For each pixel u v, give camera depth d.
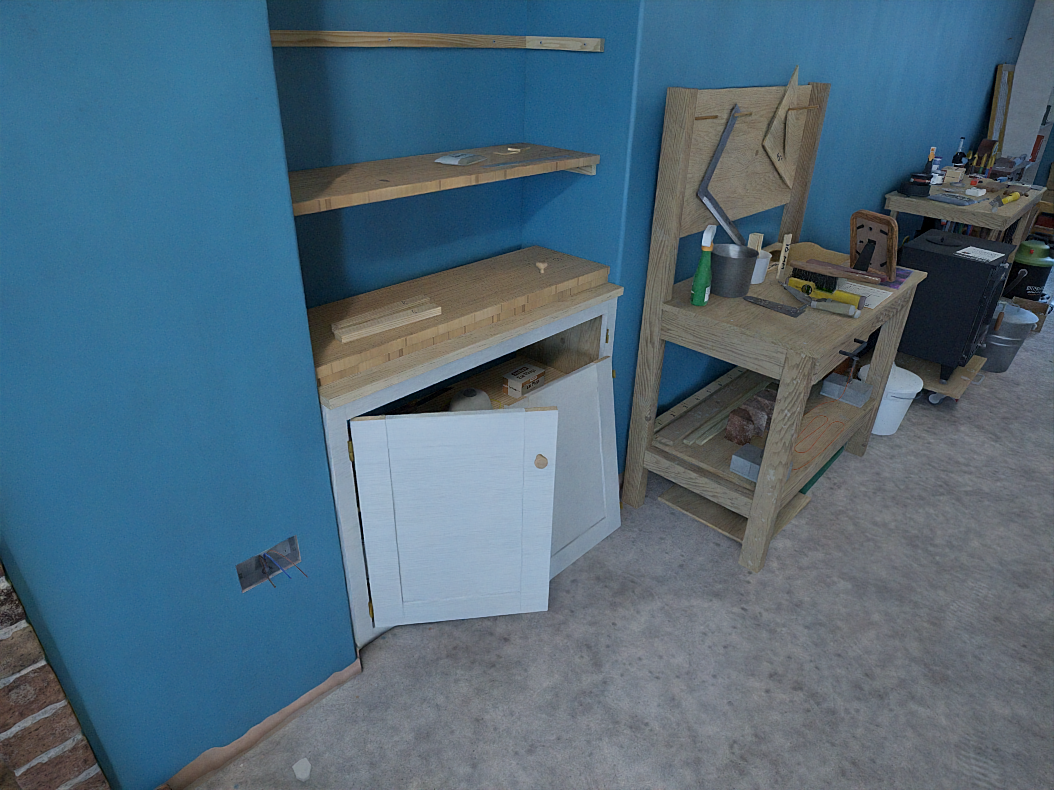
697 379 2.642
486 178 1.589
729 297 2.050
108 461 1.067
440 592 1.681
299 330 1.247
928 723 1.632
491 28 1.813
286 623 1.476
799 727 1.619
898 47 3.051
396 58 1.635
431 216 1.889
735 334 1.868
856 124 2.980
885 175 3.548
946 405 3.123
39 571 1.042
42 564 1.042
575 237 2.040
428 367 1.495
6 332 0.902
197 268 1.068
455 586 1.679
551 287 1.808
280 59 1.431
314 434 1.356
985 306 2.861
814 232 3.044
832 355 1.840
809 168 2.467
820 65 2.499
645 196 1.936
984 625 1.920
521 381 2.042
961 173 3.861
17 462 0.967
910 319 3.058
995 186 3.751
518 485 1.560
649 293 2.019
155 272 1.022
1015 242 4.101
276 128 1.083
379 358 1.459
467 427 1.454
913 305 3.029
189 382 1.124
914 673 1.766
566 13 1.796
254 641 1.425
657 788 1.477
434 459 1.488
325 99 1.538
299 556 1.444
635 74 1.720
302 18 1.434
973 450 2.774
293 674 1.547
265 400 1.245
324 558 1.494
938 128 4.027
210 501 1.231
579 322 1.901
